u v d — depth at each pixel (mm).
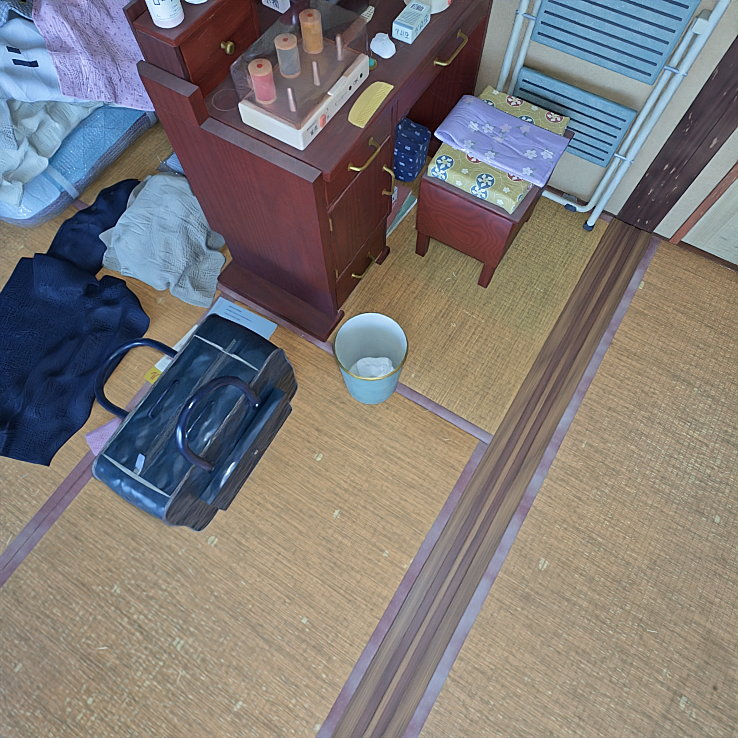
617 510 1279
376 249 1475
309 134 938
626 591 1208
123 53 1589
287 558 1245
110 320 1492
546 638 1173
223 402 1085
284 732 1110
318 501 1297
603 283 1527
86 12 1499
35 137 1492
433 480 1312
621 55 1180
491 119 1271
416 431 1362
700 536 1253
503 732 1106
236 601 1210
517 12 1233
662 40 1115
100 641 1182
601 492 1296
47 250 1600
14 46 1429
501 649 1166
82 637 1186
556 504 1286
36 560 1251
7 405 1397
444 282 1538
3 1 1408
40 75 1446
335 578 1227
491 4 1258
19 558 1253
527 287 1526
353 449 1346
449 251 1580
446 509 1283
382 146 1114
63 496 1310
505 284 1531
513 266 1555
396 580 1223
